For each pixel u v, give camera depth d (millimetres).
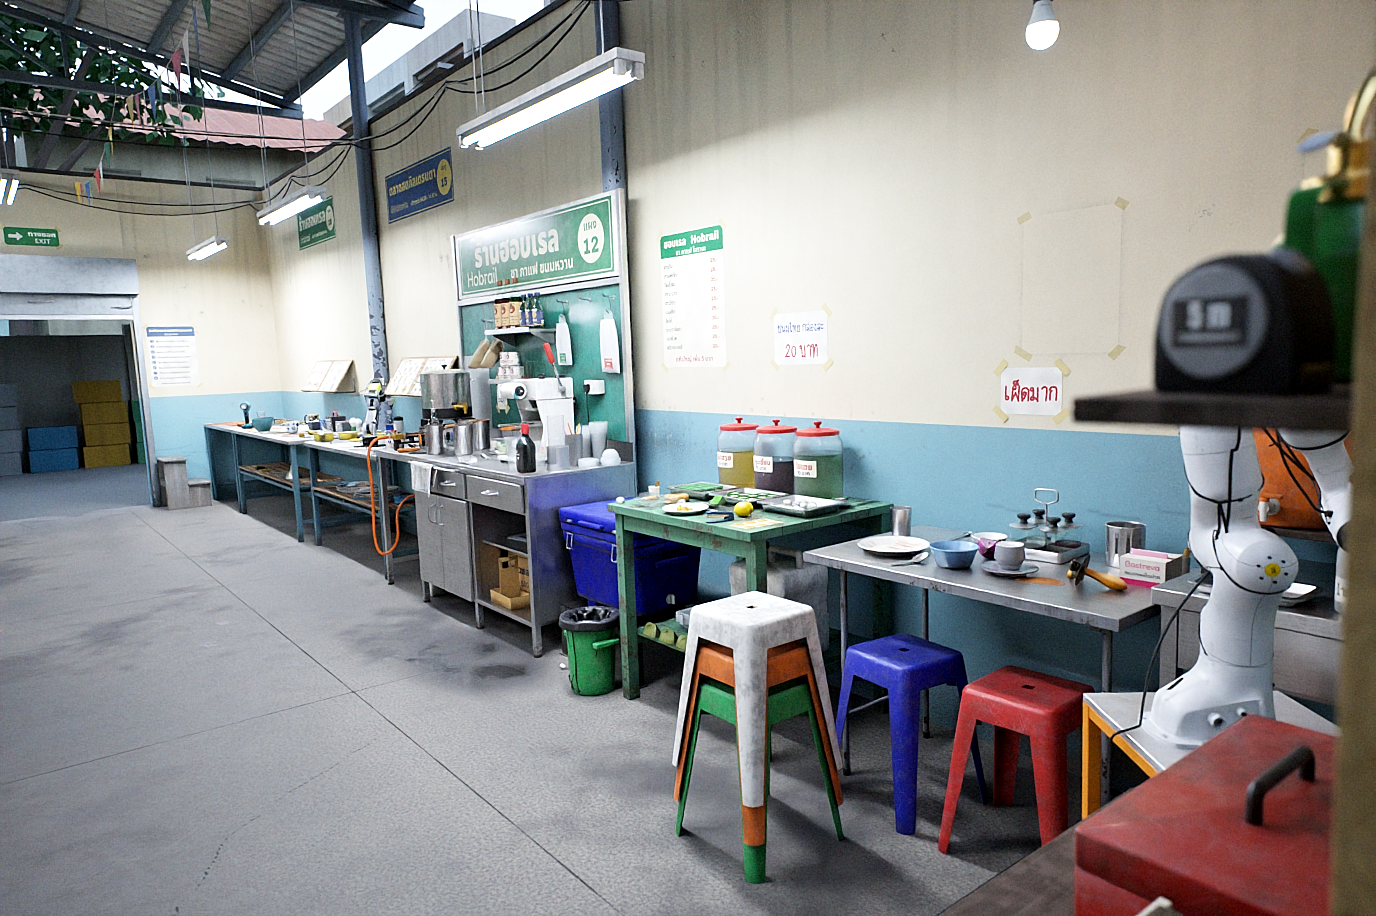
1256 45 2305
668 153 4184
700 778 2945
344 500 6274
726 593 4182
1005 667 2573
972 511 3090
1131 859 804
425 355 6655
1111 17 2571
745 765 2347
